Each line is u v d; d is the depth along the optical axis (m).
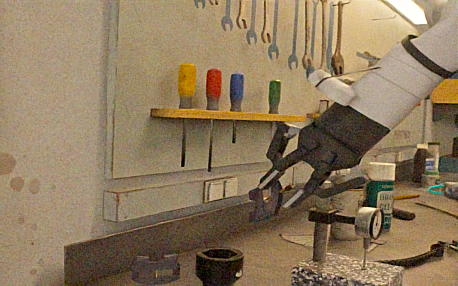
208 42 0.922
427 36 0.442
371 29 1.716
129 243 0.761
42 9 0.644
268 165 1.214
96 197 0.754
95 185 0.751
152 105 0.807
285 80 1.200
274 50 1.140
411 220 1.247
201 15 0.897
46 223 0.681
